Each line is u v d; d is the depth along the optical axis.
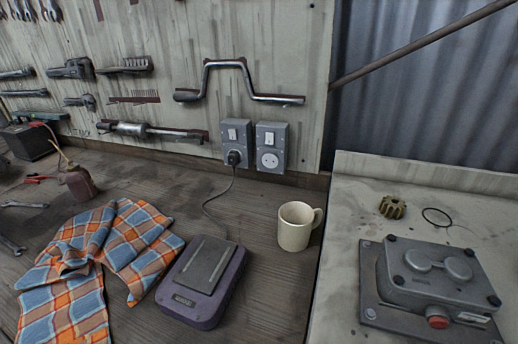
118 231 0.567
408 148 0.641
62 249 0.478
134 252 0.506
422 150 0.639
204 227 0.603
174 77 0.683
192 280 0.405
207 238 0.496
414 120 0.599
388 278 0.291
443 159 0.626
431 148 0.615
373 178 0.615
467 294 0.252
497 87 0.482
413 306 0.281
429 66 0.521
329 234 0.455
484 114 0.520
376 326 0.283
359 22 0.540
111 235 0.553
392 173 0.585
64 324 0.368
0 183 0.854
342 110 0.669
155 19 0.605
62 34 0.769
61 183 0.815
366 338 0.279
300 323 0.373
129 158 0.984
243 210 0.655
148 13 0.603
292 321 0.378
